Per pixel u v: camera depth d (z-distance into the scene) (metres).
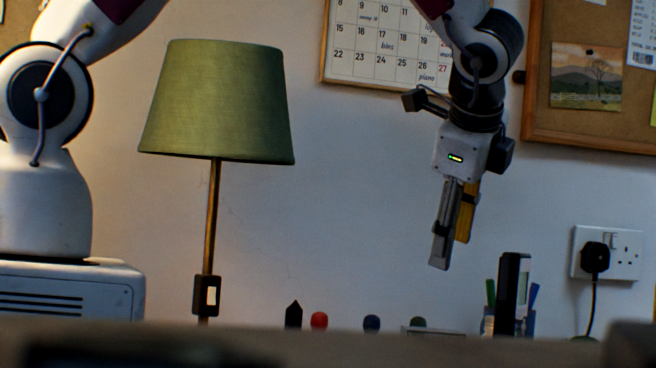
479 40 1.857
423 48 2.543
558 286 2.692
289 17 2.436
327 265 2.478
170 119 2.118
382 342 0.670
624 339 0.536
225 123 2.101
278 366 0.362
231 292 2.402
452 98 1.945
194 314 2.186
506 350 0.681
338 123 2.481
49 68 1.710
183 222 2.362
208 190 2.379
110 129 2.302
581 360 0.658
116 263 1.849
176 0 2.345
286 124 2.167
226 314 2.399
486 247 2.619
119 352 0.345
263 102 2.129
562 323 2.699
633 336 0.546
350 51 2.480
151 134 2.137
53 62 1.715
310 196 2.461
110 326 0.633
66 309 1.669
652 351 0.480
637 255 2.756
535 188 2.663
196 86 2.112
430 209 2.565
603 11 2.709
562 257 2.694
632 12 2.738
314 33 2.457
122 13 1.741
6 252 1.696
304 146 2.454
